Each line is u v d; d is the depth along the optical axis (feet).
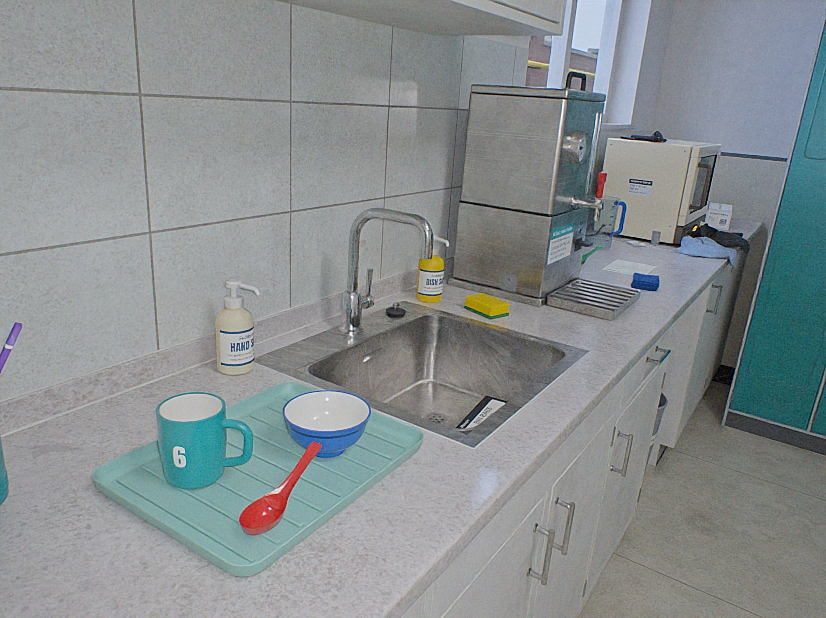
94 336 3.030
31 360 2.805
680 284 5.968
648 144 7.505
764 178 9.841
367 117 4.341
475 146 5.013
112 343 3.119
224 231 3.538
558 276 5.240
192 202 3.317
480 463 2.785
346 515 2.381
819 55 7.698
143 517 2.248
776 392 8.847
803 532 7.058
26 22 2.481
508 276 5.111
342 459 2.720
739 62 9.670
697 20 9.852
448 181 5.437
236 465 2.487
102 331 3.059
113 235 2.992
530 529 3.473
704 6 9.756
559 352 4.165
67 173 2.747
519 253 5.015
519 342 4.335
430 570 2.162
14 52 2.471
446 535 2.310
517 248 5.014
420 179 5.068
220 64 3.264
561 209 4.938
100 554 2.103
